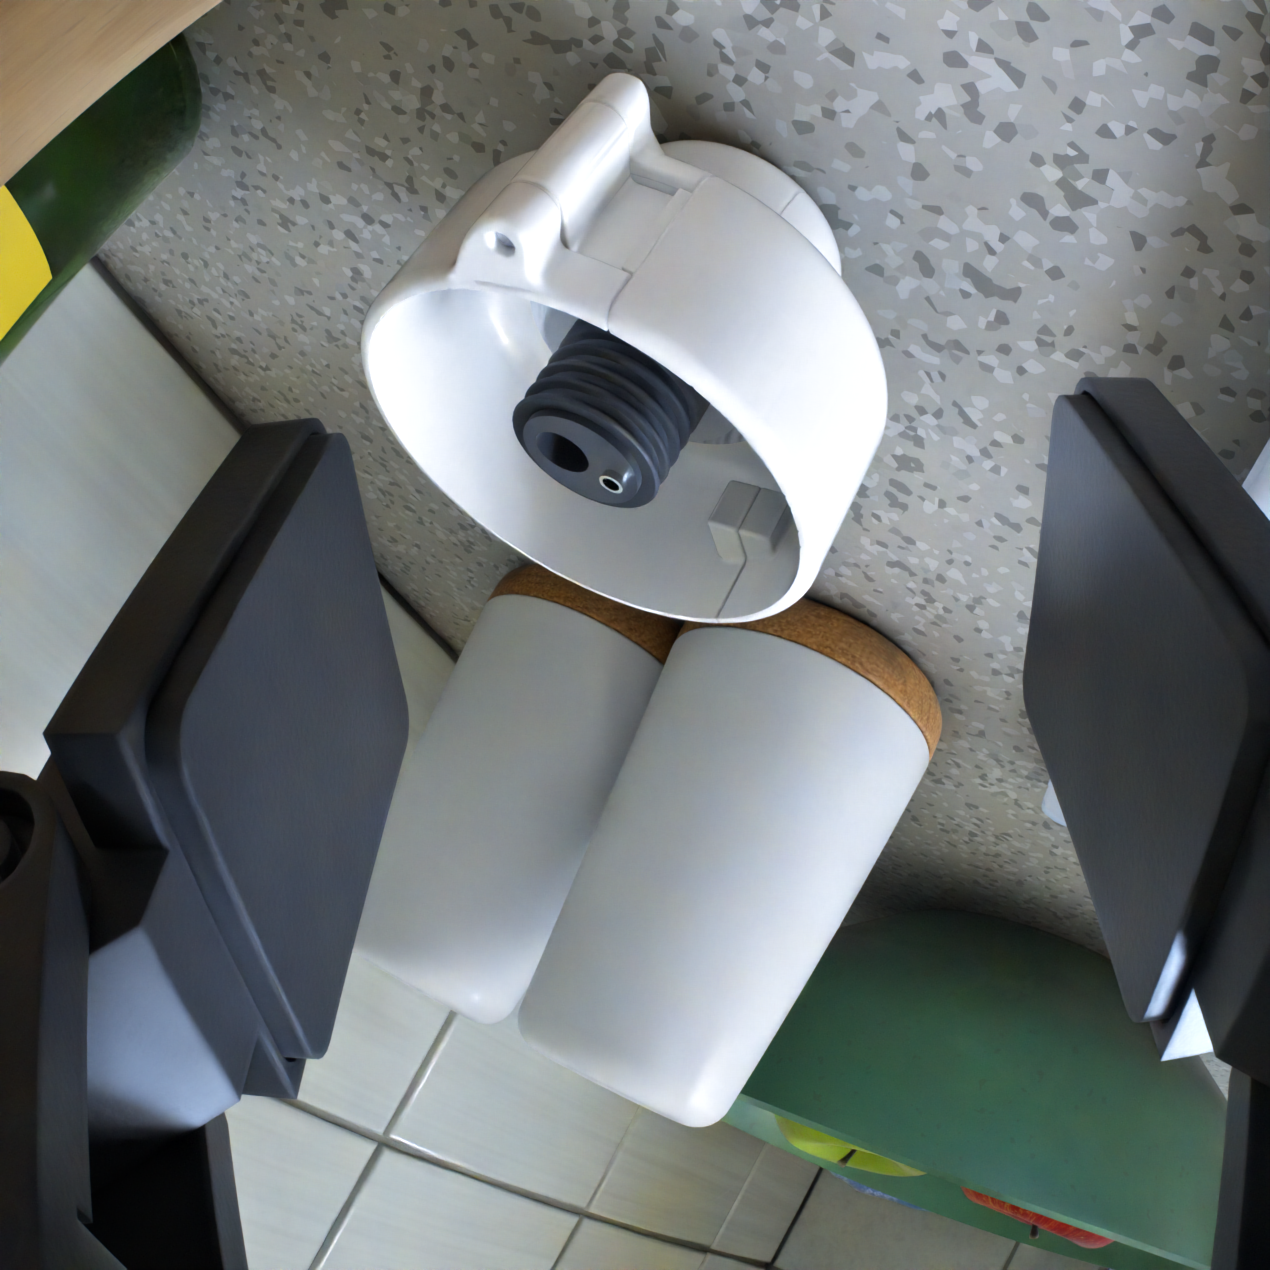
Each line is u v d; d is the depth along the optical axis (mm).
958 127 116
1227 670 54
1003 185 120
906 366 156
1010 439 157
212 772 58
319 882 74
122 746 52
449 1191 397
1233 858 57
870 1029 279
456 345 148
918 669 223
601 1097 467
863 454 124
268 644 68
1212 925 59
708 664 221
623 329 103
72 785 54
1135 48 94
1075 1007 282
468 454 153
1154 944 64
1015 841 280
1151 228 114
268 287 220
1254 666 52
